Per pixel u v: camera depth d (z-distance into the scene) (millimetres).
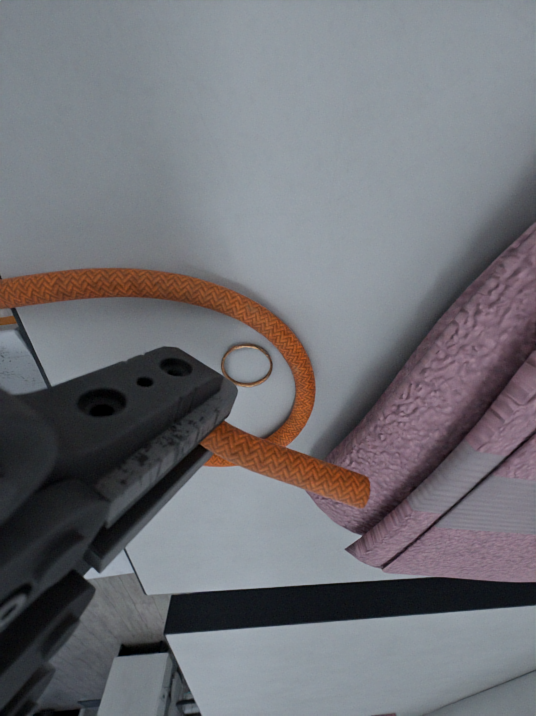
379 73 61
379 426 92
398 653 377
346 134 67
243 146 67
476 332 74
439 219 79
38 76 58
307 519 164
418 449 89
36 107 60
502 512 90
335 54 59
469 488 83
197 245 78
